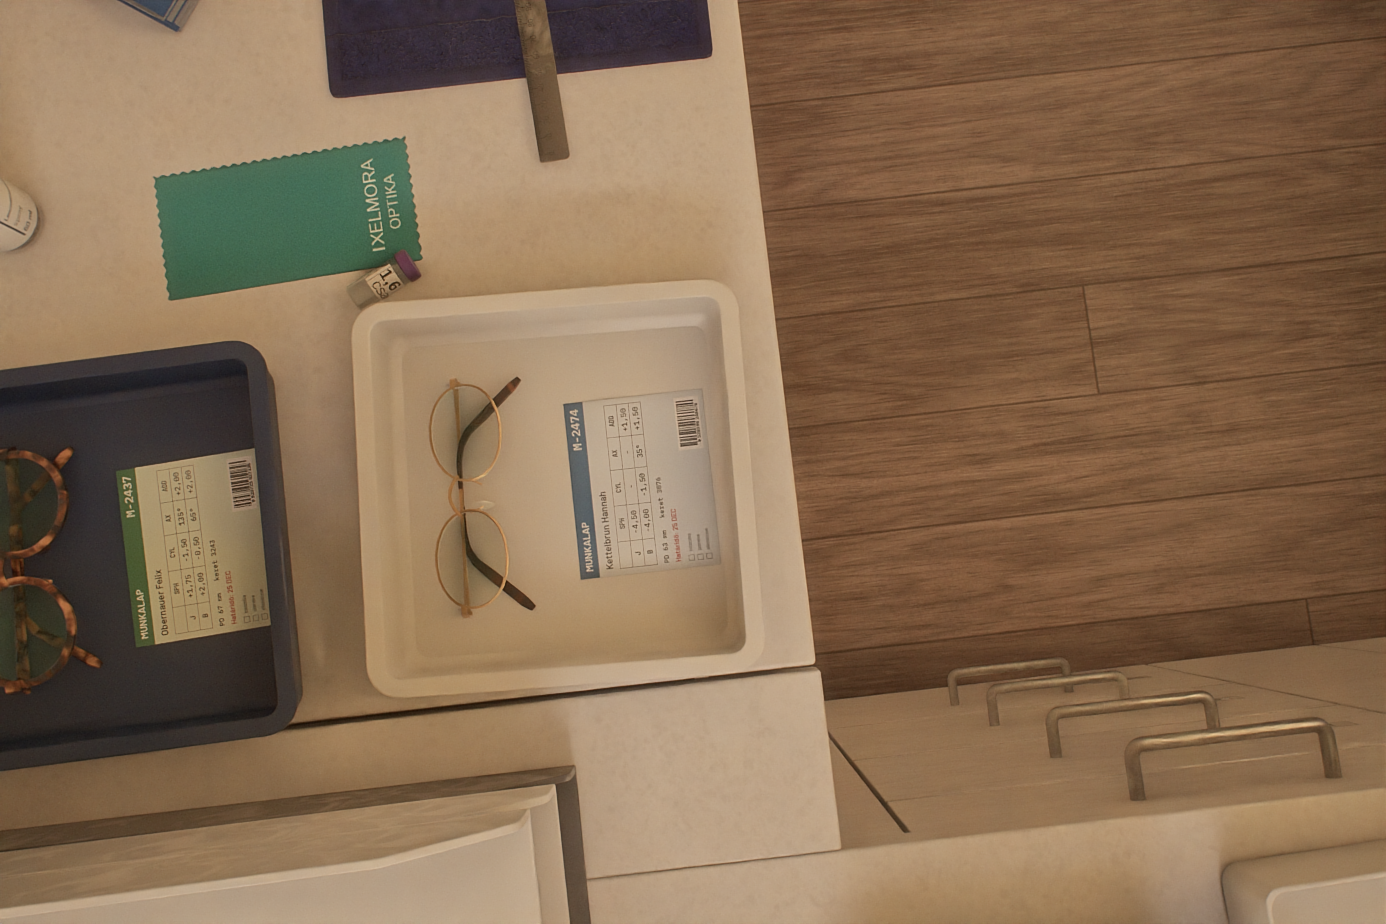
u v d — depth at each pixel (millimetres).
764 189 1596
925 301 1581
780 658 645
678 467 651
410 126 675
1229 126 1604
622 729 641
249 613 643
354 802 595
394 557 636
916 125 1605
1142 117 1605
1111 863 634
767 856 635
